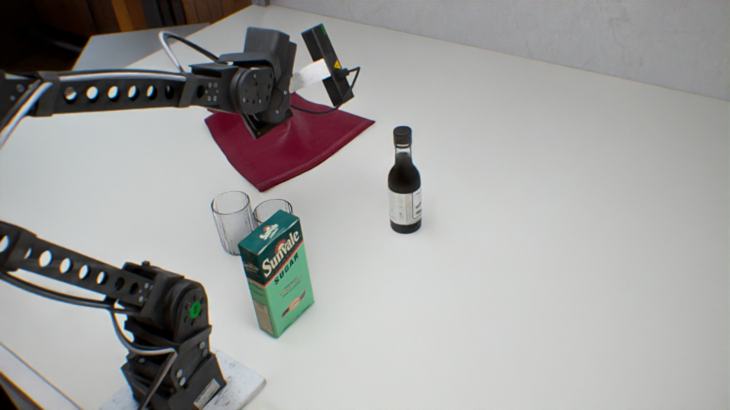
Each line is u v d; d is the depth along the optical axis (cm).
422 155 131.1
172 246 114.1
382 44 176.0
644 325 92.0
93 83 59.9
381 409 84.3
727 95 138.6
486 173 124.5
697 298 95.2
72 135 148.9
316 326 96.6
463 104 146.4
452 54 167.6
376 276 104.2
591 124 135.6
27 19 378.9
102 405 86.6
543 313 95.2
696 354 87.3
